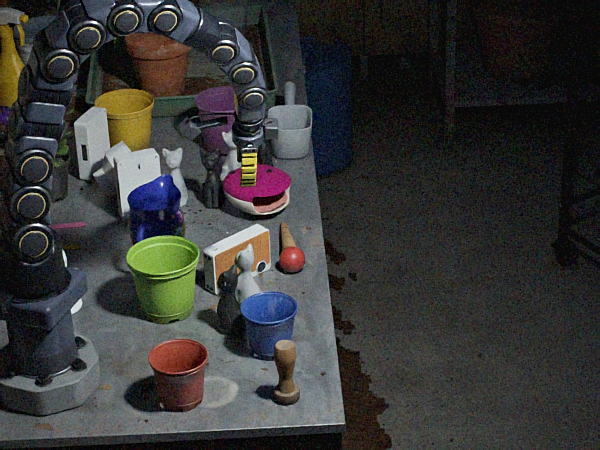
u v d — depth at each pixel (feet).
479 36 16.040
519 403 11.615
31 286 6.741
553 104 16.534
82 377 7.004
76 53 6.306
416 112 16.424
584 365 12.048
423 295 13.062
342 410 6.982
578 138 15.759
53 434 6.863
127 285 8.025
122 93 9.490
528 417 11.450
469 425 11.382
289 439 6.946
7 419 6.972
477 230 14.060
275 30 11.248
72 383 6.965
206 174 9.163
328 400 7.055
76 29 6.196
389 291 13.135
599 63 16.044
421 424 11.410
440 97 16.764
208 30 6.471
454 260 13.581
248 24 11.326
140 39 10.204
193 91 10.215
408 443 11.205
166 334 7.591
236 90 6.804
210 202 8.751
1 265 6.742
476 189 14.791
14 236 6.601
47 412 6.977
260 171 8.643
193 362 7.102
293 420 6.922
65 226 8.607
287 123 9.541
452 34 15.198
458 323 12.651
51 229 6.882
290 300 7.396
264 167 8.689
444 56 16.660
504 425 11.369
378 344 12.400
